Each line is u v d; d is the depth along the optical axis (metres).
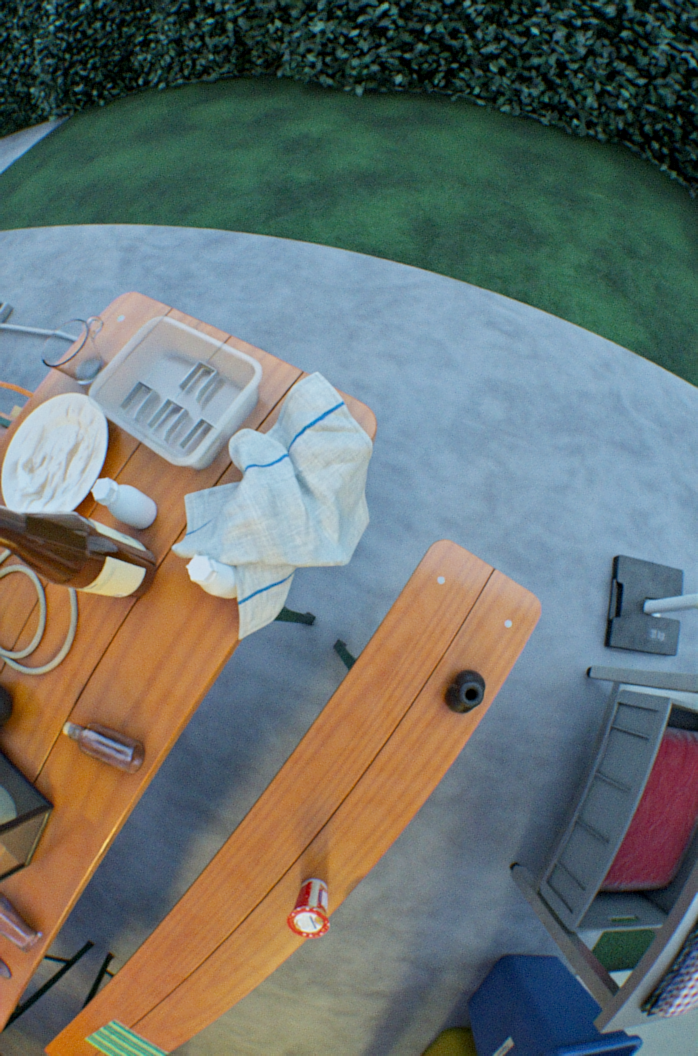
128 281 1.543
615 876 0.673
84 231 1.691
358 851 0.602
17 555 0.250
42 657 0.406
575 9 0.996
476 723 0.664
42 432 0.474
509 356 1.404
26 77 1.764
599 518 1.244
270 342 1.420
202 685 0.404
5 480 0.445
